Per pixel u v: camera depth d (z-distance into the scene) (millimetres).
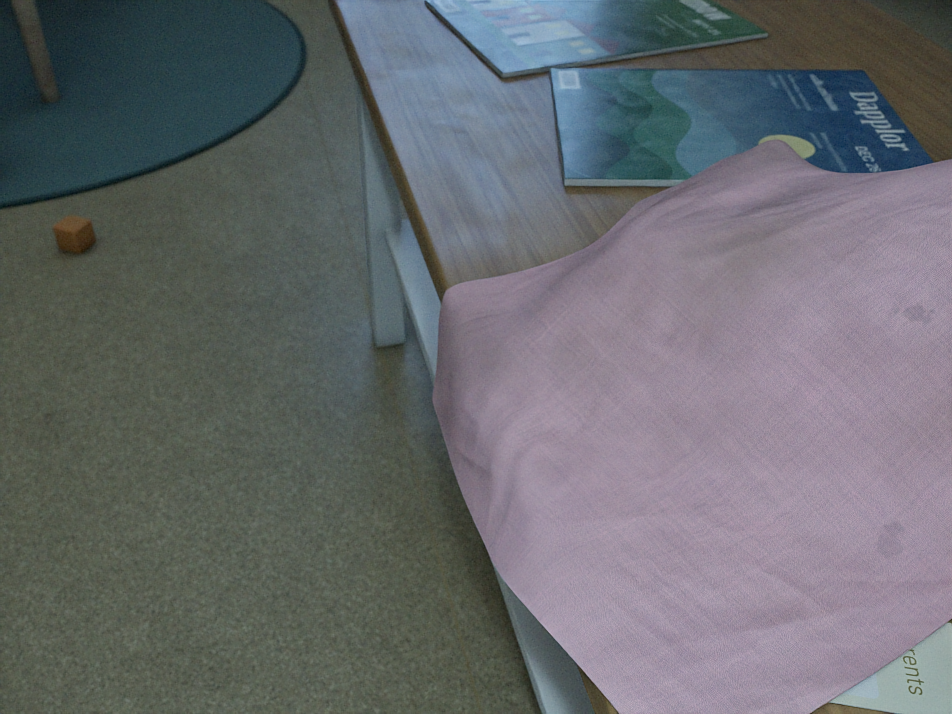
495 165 773
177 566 1038
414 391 1262
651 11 1031
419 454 1171
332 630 976
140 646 961
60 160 1734
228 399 1247
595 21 1008
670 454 510
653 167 758
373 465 1156
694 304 511
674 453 510
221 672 939
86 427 1205
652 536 473
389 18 1025
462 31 983
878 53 957
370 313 1394
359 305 1409
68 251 1514
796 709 402
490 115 844
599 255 561
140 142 1791
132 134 1816
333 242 1541
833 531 471
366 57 942
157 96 1948
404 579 1026
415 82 897
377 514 1096
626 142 791
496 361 565
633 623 434
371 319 1346
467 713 906
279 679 933
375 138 1155
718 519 481
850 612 439
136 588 1015
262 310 1398
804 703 404
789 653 422
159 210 1614
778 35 993
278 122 1875
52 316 1383
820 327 479
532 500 492
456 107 856
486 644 965
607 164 761
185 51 2130
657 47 954
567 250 676
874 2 2417
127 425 1208
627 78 891
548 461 511
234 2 2373
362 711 907
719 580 452
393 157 788
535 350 551
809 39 985
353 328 1366
